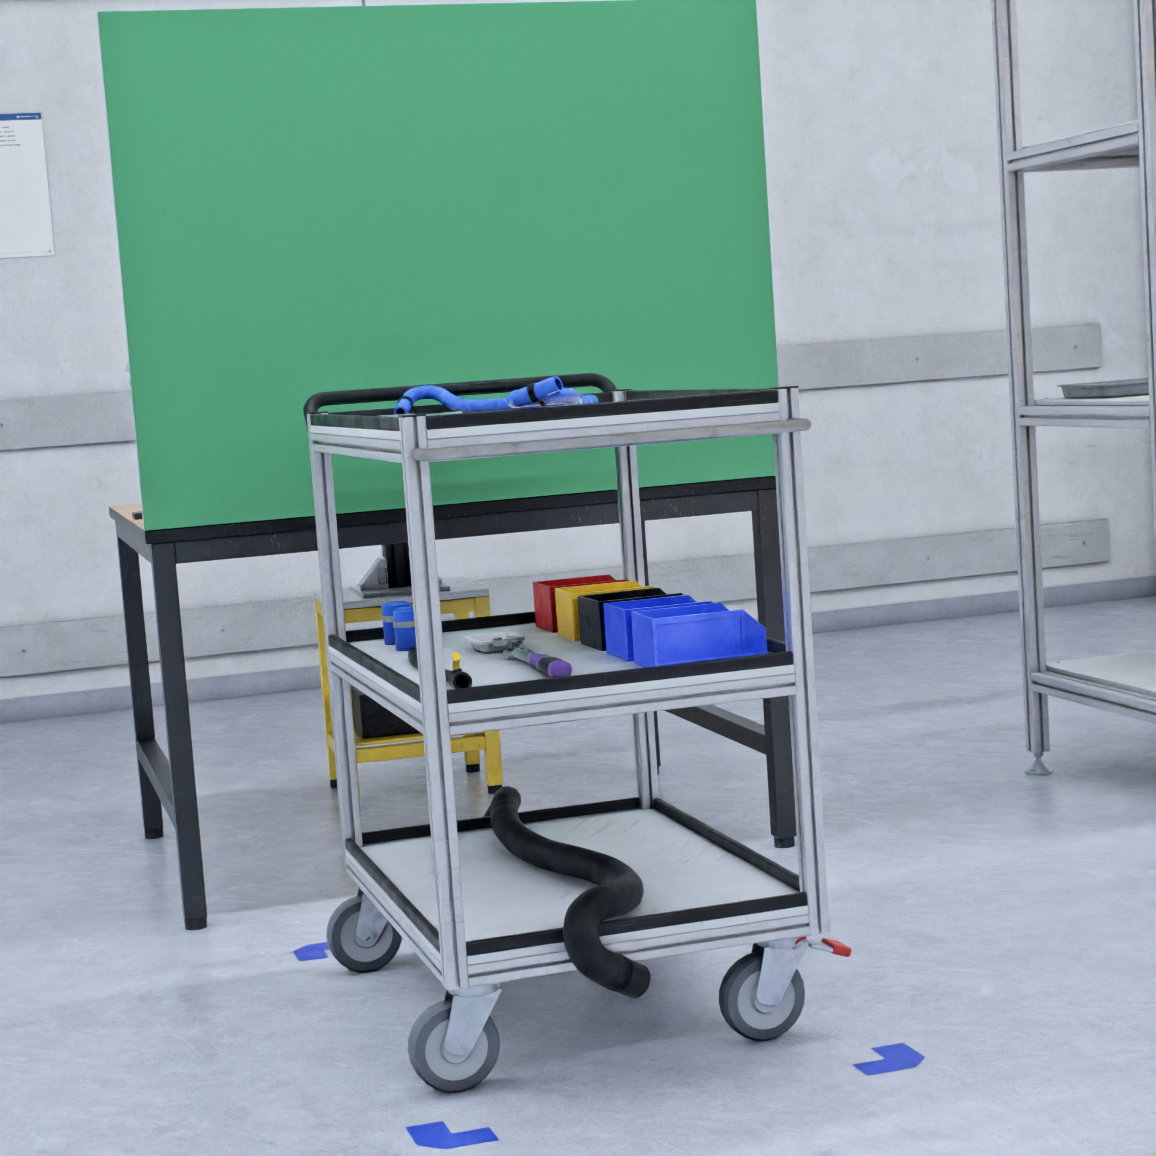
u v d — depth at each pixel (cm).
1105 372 743.8
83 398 643.4
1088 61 732.0
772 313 405.1
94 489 648.5
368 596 481.5
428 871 332.8
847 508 720.1
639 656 302.1
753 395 288.6
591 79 391.3
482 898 313.7
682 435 278.0
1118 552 751.2
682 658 296.0
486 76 385.8
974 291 726.9
